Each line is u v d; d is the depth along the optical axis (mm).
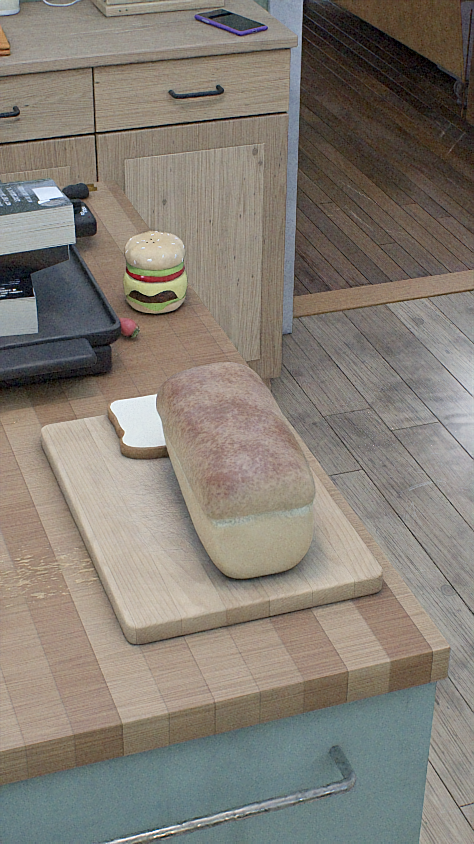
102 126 2889
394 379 3543
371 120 5092
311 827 1393
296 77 3382
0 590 1364
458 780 2408
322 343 3695
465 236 4264
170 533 1407
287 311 3700
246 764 1319
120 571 1355
